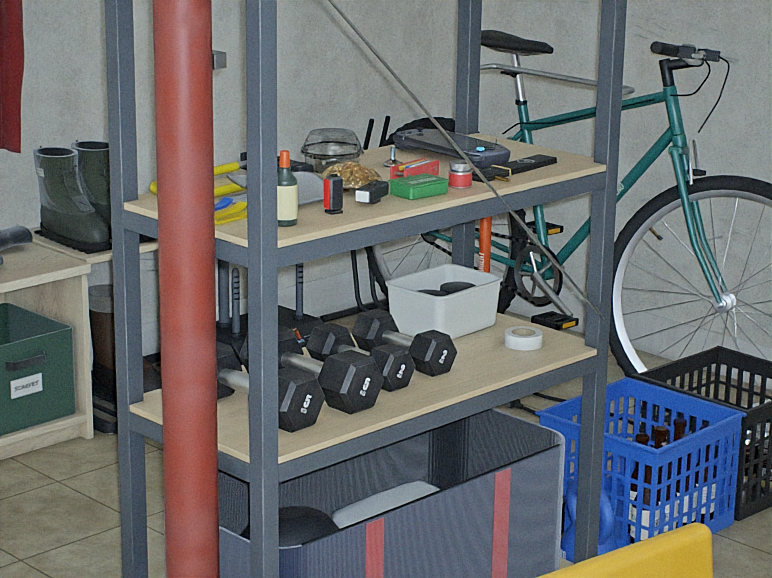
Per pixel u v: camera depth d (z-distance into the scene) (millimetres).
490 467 3738
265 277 2822
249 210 2805
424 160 3281
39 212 4707
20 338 4592
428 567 3304
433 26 5601
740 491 4057
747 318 4955
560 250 4942
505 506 3426
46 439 4447
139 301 3123
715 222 4969
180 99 2710
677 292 4632
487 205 3163
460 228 3697
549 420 3962
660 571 1995
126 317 3110
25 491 4182
